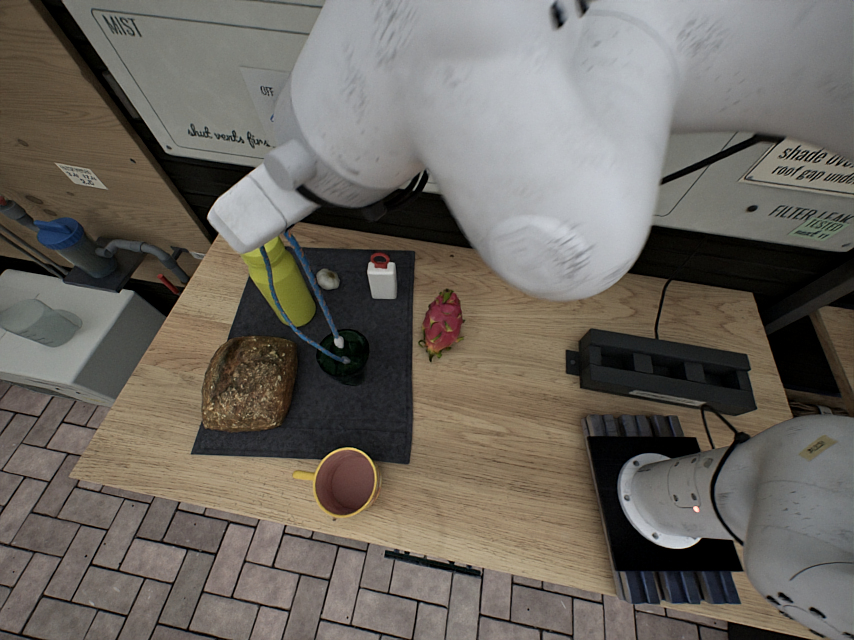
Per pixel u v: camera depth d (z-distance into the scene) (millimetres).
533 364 698
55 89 650
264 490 580
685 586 497
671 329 743
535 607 1237
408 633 1196
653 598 489
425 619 1215
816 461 297
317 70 138
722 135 409
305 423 629
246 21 397
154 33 426
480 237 151
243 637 1182
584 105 112
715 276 782
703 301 779
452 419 642
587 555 545
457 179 135
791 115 159
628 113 126
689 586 497
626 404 663
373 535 552
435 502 576
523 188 123
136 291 1423
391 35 108
